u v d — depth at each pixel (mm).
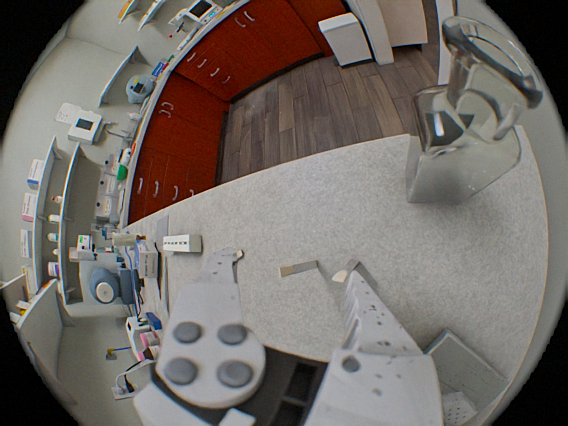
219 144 1786
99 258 690
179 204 346
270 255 203
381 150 149
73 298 659
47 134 446
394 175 141
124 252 756
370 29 660
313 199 183
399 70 879
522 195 61
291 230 192
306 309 171
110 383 210
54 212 629
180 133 1313
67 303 535
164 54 1265
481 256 88
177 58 1016
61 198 638
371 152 155
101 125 970
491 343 57
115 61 904
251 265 217
